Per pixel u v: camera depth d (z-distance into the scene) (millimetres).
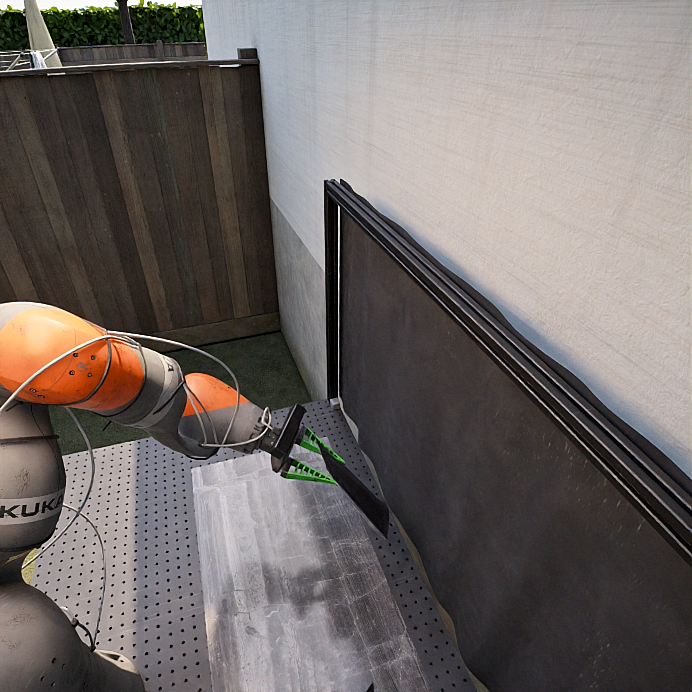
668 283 489
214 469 1290
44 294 2512
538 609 638
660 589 416
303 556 1079
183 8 13350
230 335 3082
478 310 603
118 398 632
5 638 537
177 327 2917
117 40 13183
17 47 12457
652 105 463
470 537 792
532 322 718
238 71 2233
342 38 1200
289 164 2038
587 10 508
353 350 1286
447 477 857
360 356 1248
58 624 594
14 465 550
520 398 581
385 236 811
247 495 1220
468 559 820
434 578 996
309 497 1217
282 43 1765
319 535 1125
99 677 726
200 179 2464
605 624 498
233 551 1086
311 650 909
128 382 637
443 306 653
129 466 1297
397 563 1079
